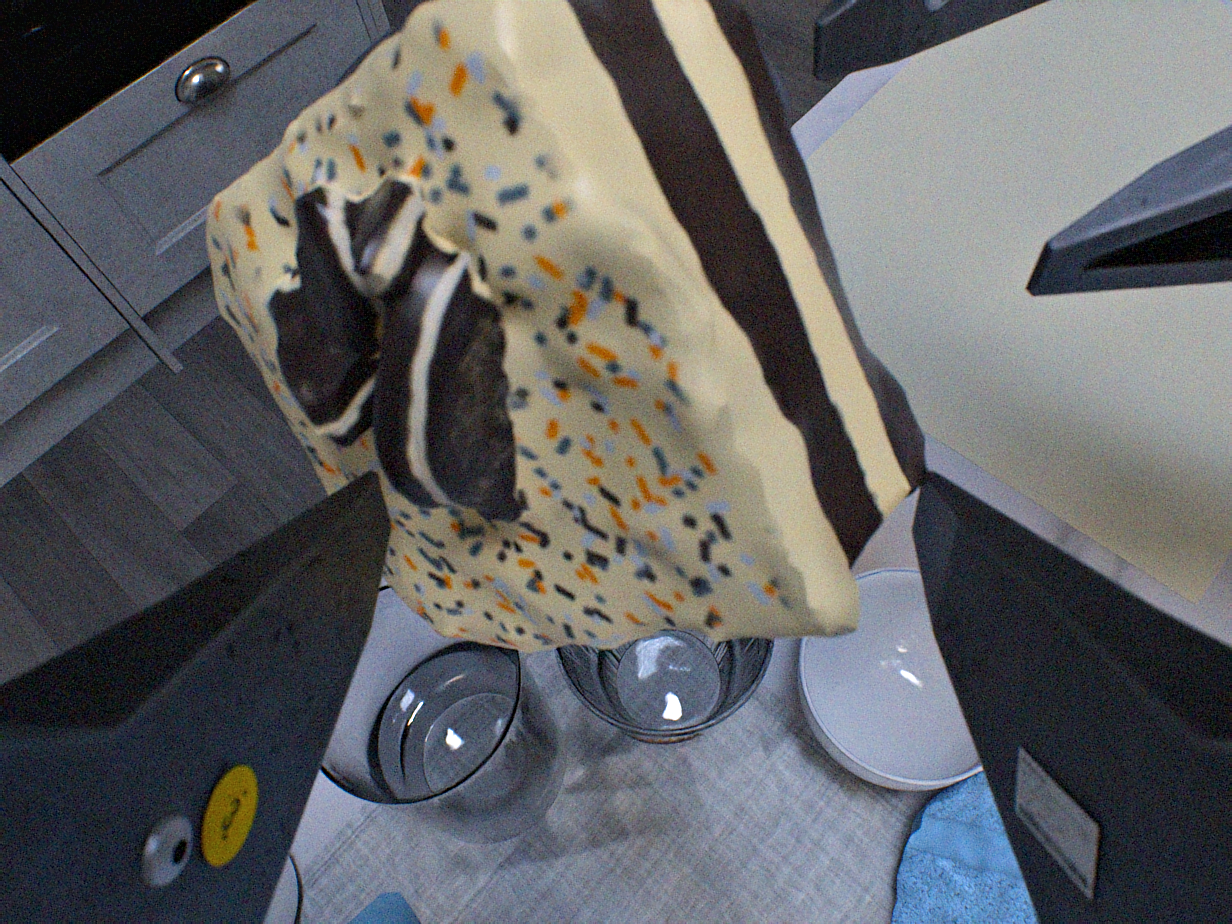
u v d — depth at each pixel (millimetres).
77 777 70
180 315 1683
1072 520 454
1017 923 366
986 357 503
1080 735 87
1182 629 85
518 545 121
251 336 126
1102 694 83
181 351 1715
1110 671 82
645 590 111
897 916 370
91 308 1480
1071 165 564
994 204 554
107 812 73
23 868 65
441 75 83
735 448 91
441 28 80
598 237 82
